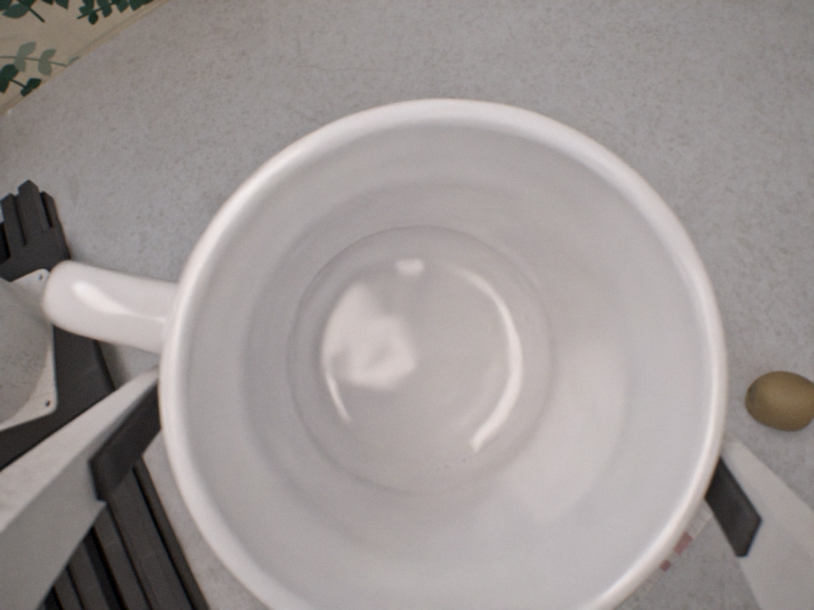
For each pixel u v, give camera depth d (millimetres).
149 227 542
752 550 79
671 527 88
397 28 575
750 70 496
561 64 529
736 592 362
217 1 637
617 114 501
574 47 533
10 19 559
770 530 76
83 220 560
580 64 526
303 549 99
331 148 89
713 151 475
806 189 449
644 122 495
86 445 82
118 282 96
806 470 380
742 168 465
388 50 567
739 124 479
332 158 91
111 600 397
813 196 446
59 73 647
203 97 587
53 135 611
